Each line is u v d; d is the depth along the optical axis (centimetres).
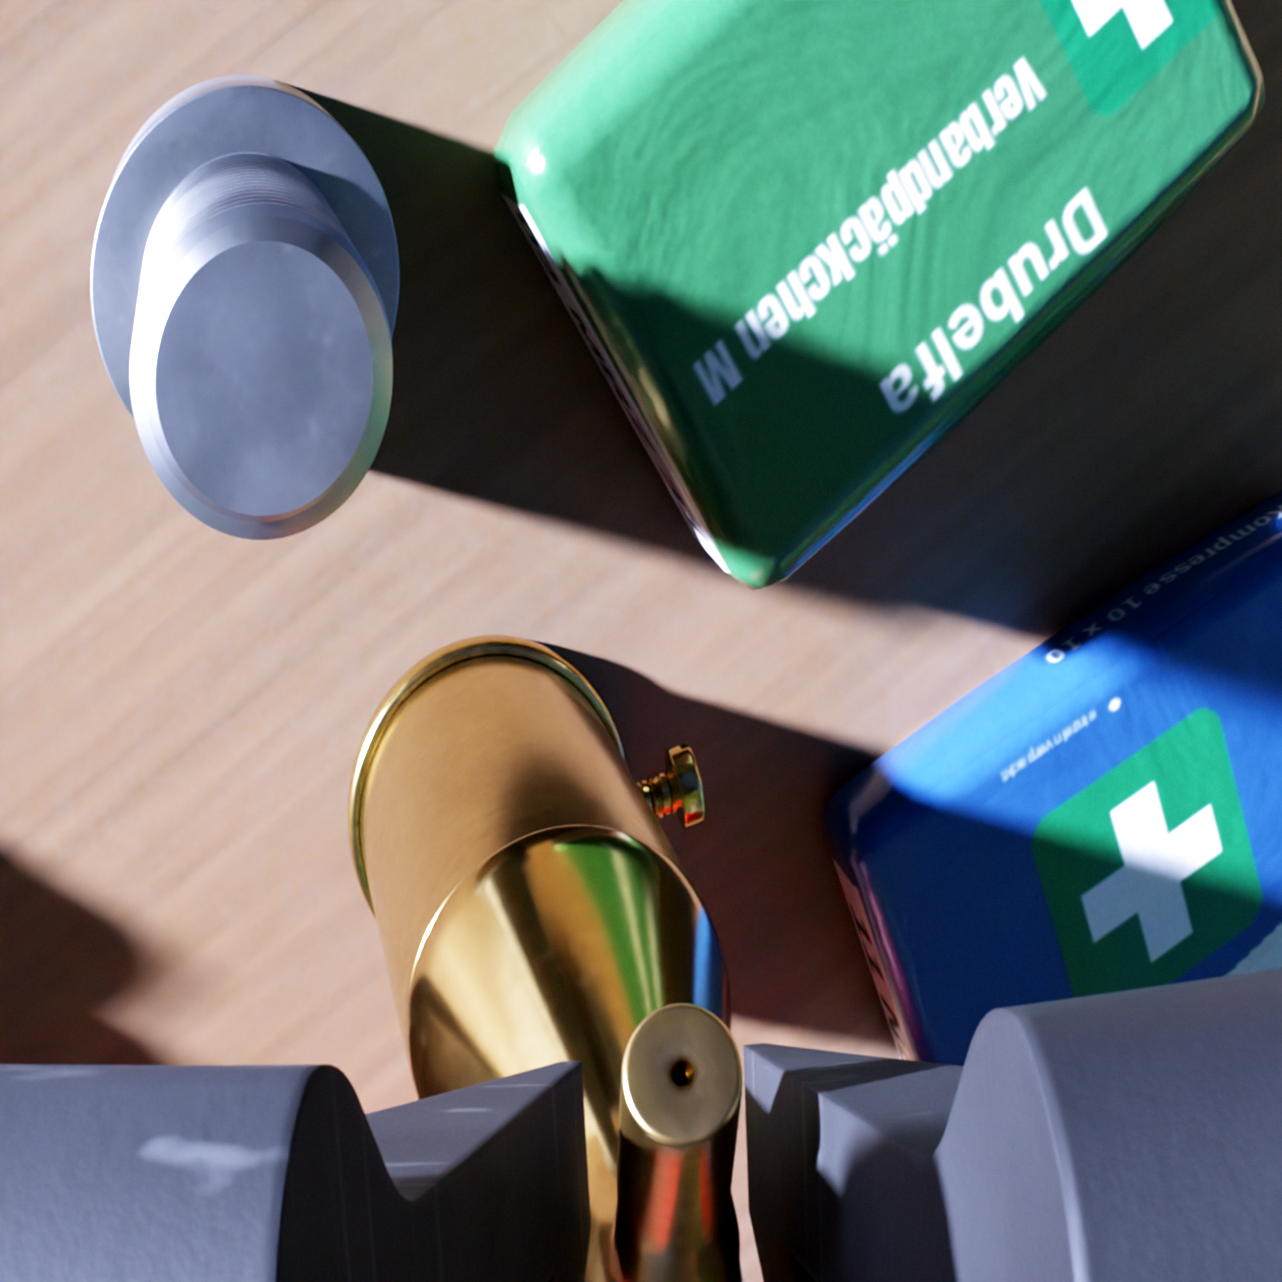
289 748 21.4
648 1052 10.8
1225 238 22.8
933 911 22.1
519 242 20.9
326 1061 22.3
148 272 15.2
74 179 19.6
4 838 20.9
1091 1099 6.6
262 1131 6.7
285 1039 22.1
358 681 21.5
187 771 21.2
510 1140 10.9
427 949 17.0
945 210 19.6
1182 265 22.7
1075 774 22.2
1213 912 23.0
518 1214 11.0
